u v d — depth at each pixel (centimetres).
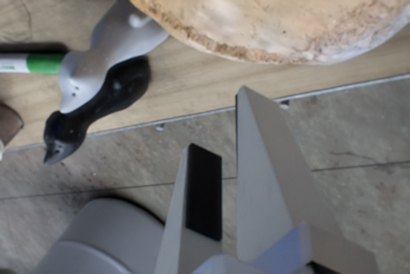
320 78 45.6
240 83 49.7
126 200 243.0
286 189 14.1
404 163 164.4
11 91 66.5
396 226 180.7
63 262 221.8
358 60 43.0
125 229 230.5
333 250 12.2
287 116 173.8
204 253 17.6
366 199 179.6
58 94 62.7
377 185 174.0
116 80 50.9
